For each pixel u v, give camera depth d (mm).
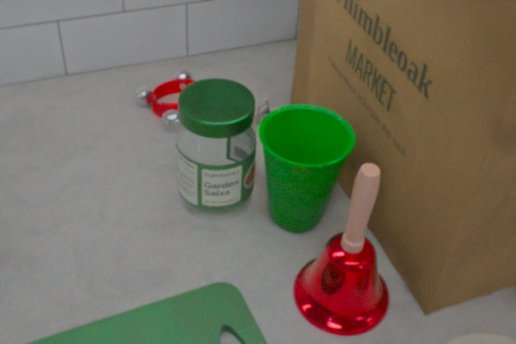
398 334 558
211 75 817
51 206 642
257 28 856
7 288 569
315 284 557
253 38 864
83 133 724
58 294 568
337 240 545
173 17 800
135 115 752
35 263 591
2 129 721
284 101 787
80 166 685
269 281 591
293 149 634
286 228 631
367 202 492
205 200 618
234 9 824
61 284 576
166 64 829
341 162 570
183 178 617
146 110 759
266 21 854
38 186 661
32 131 721
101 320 540
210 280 588
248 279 592
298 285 580
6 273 581
